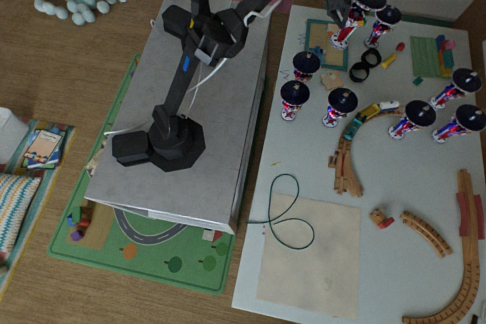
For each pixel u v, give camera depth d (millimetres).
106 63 1697
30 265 1272
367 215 784
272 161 844
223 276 1251
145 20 1827
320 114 905
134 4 1881
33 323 1186
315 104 919
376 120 897
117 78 1656
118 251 1290
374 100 925
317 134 878
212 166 830
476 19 1023
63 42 1758
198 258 1279
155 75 952
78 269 1265
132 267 1265
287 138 873
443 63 950
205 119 889
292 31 1036
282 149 859
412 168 836
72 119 1553
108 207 1366
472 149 859
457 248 751
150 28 1801
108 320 1191
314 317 691
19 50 1734
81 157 1468
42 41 1761
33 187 1353
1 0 1894
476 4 1040
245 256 744
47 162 1416
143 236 1315
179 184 809
